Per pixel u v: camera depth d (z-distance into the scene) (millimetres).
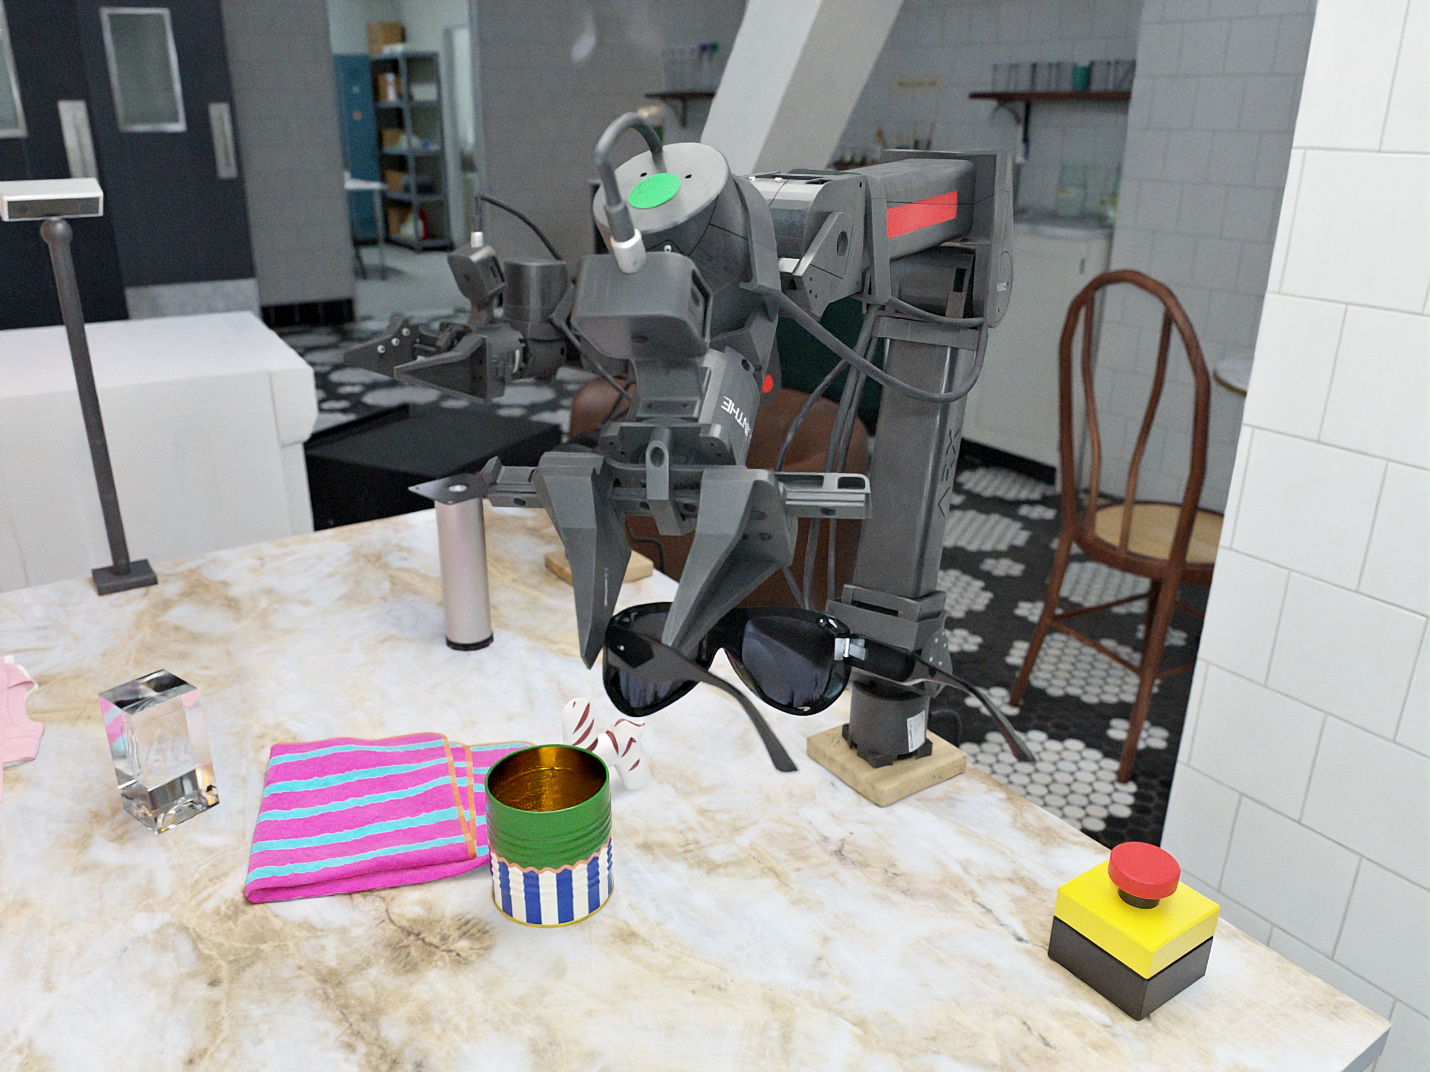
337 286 6982
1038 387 3907
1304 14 2995
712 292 478
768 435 2504
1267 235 3210
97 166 4842
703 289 438
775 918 716
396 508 2783
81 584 1210
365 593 1194
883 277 597
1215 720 1402
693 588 431
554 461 470
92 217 4893
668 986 659
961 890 742
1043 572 3266
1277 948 1389
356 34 10732
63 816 811
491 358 973
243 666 1035
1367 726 1236
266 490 1851
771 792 849
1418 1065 1260
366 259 10089
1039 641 2450
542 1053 610
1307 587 1264
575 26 7314
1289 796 1335
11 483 1654
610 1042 618
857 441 2155
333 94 6614
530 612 1152
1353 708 1246
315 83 6539
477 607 1056
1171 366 3562
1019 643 2825
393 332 1044
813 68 2178
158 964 670
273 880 725
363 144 10666
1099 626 2922
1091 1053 612
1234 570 1338
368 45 10739
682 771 876
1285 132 3105
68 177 4793
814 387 4950
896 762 857
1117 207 3609
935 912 722
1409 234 1099
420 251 10558
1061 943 670
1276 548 1287
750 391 495
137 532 1768
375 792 827
